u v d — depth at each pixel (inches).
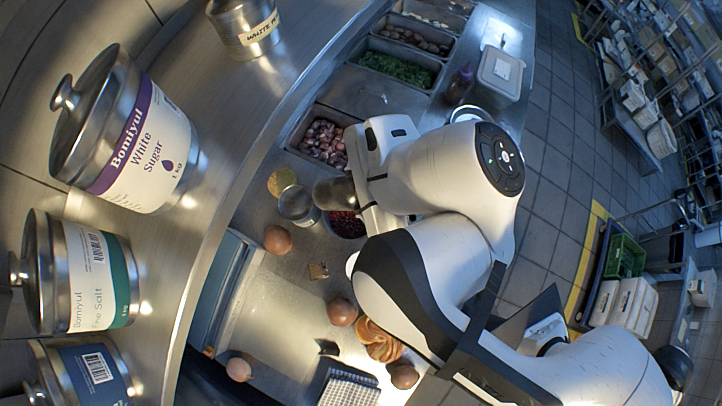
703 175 57.06
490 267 9.56
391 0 36.72
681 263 30.29
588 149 68.60
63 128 2.77
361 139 14.99
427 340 7.43
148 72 9.86
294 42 9.67
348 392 22.04
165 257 7.64
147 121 5.23
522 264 60.60
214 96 9.11
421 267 8.26
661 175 68.12
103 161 3.94
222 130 8.73
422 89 32.14
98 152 3.63
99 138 3.48
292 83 9.14
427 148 9.83
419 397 53.06
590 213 63.58
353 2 10.35
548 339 23.14
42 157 4.12
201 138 8.68
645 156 69.81
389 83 32.16
